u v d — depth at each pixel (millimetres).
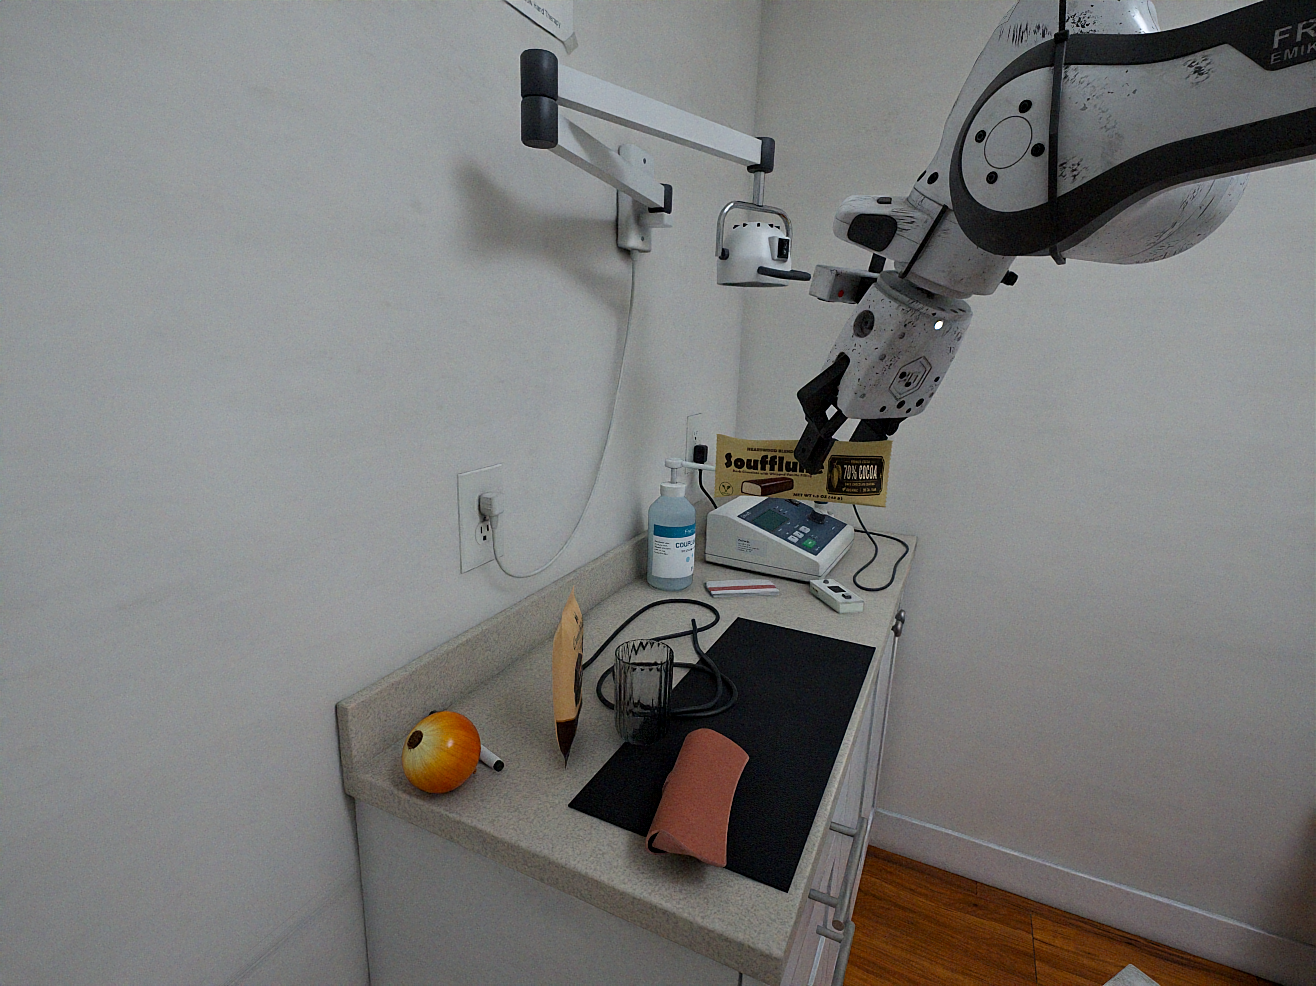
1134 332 1317
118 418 470
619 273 1079
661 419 1301
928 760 1672
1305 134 257
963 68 1354
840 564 1359
